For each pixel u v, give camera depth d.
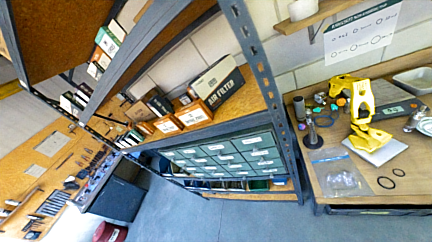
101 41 0.298
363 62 0.512
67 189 1.702
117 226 1.700
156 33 0.225
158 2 0.185
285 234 0.878
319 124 0.559
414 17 0.355
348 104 0.474
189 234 1.284
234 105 0.419
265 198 1.070
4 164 1.256
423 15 0.343
